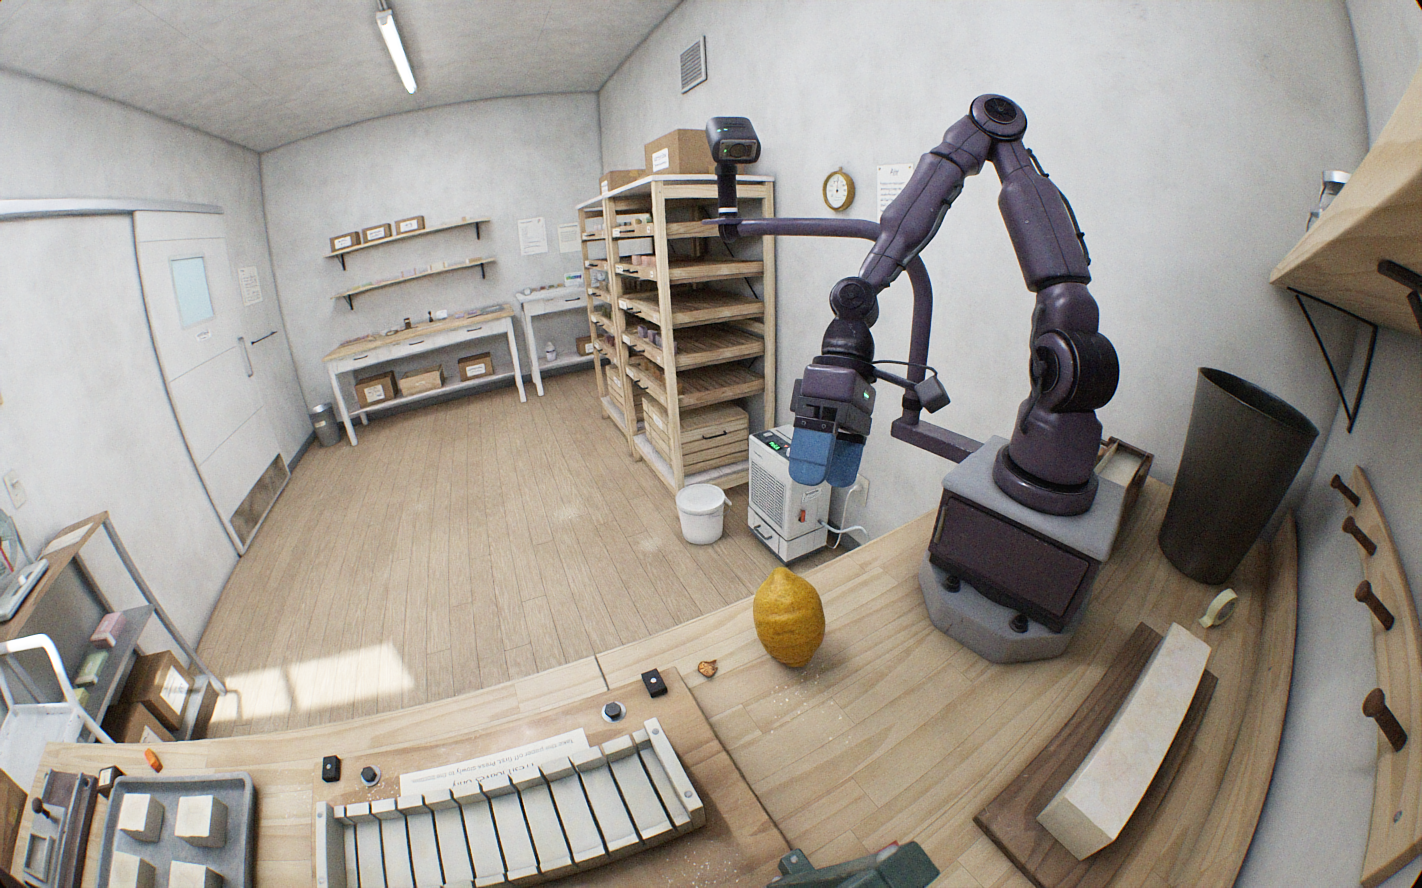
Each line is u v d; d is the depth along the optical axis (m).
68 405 0.576
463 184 3.242
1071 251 0.353
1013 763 0.315
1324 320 0.290
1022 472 0.425
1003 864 0.228
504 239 3.611
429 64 2.011
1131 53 0.456
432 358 3.703
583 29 2.065
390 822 0.244
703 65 1.855
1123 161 0.599
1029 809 0.257
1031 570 0.405
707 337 2.221
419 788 0.298
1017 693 0.385
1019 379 1.029
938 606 0.484
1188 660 0.283
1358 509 0.152
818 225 0.557
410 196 3.063
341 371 2.893
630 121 2.906
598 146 3.629
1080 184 0.715
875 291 0.434
